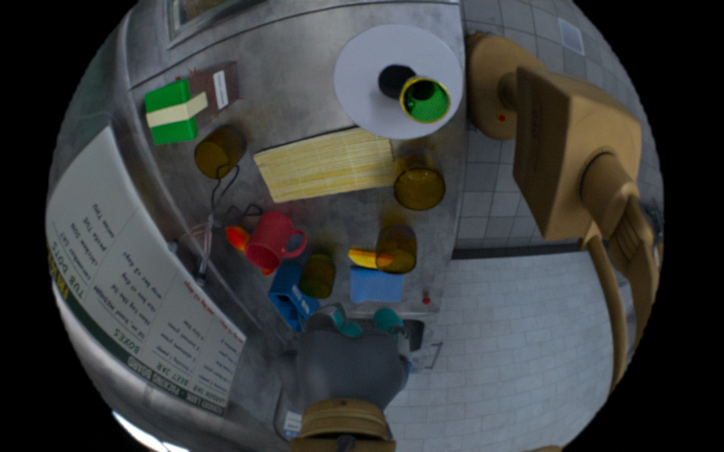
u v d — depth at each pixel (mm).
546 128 430
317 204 539
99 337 211
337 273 682
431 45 238
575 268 1469
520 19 765
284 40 327
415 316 788
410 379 1218
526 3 671
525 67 462
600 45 548
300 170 480
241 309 707
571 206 439
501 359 1178
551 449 53
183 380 403
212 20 273
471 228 1703
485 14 816
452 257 1796
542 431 700
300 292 665
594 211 349
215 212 593
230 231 579
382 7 279
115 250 298
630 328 819
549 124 411
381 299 725
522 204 1506
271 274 732
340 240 599
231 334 626
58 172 138
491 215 1606
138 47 252
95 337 199
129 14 139
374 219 546
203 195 547
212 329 551
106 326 240
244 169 502
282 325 930
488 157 1346
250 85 383
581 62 768
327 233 590
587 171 366
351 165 461
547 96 385
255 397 690
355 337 191
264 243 500
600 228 332
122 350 262
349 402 142
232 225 498
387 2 274
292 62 353
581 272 1425
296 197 520
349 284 708
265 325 834
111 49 176
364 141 426
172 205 456
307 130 433
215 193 555
